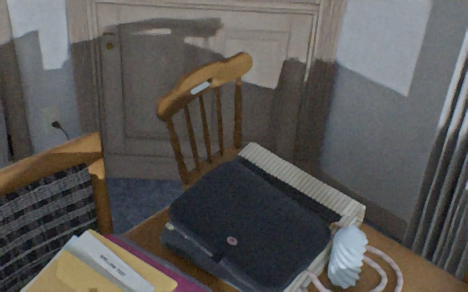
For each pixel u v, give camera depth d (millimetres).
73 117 2793
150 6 2490
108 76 2663
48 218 1742
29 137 2683
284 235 1531
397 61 2451
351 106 2687
